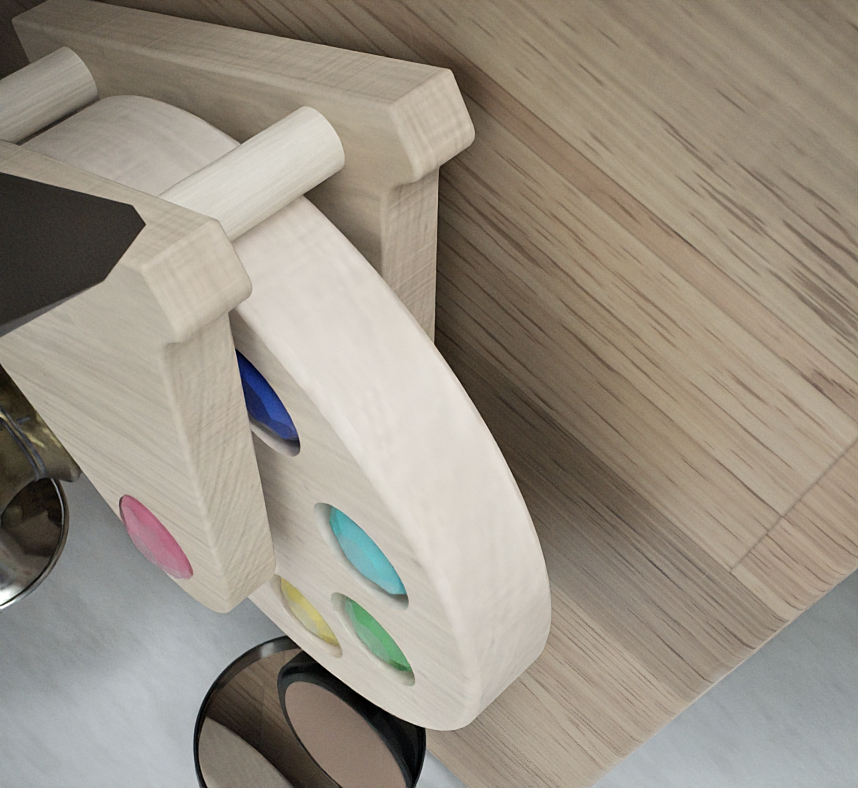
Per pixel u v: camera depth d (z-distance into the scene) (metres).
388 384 0.193
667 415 0.208
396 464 0.193
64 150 0.206
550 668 0.320
